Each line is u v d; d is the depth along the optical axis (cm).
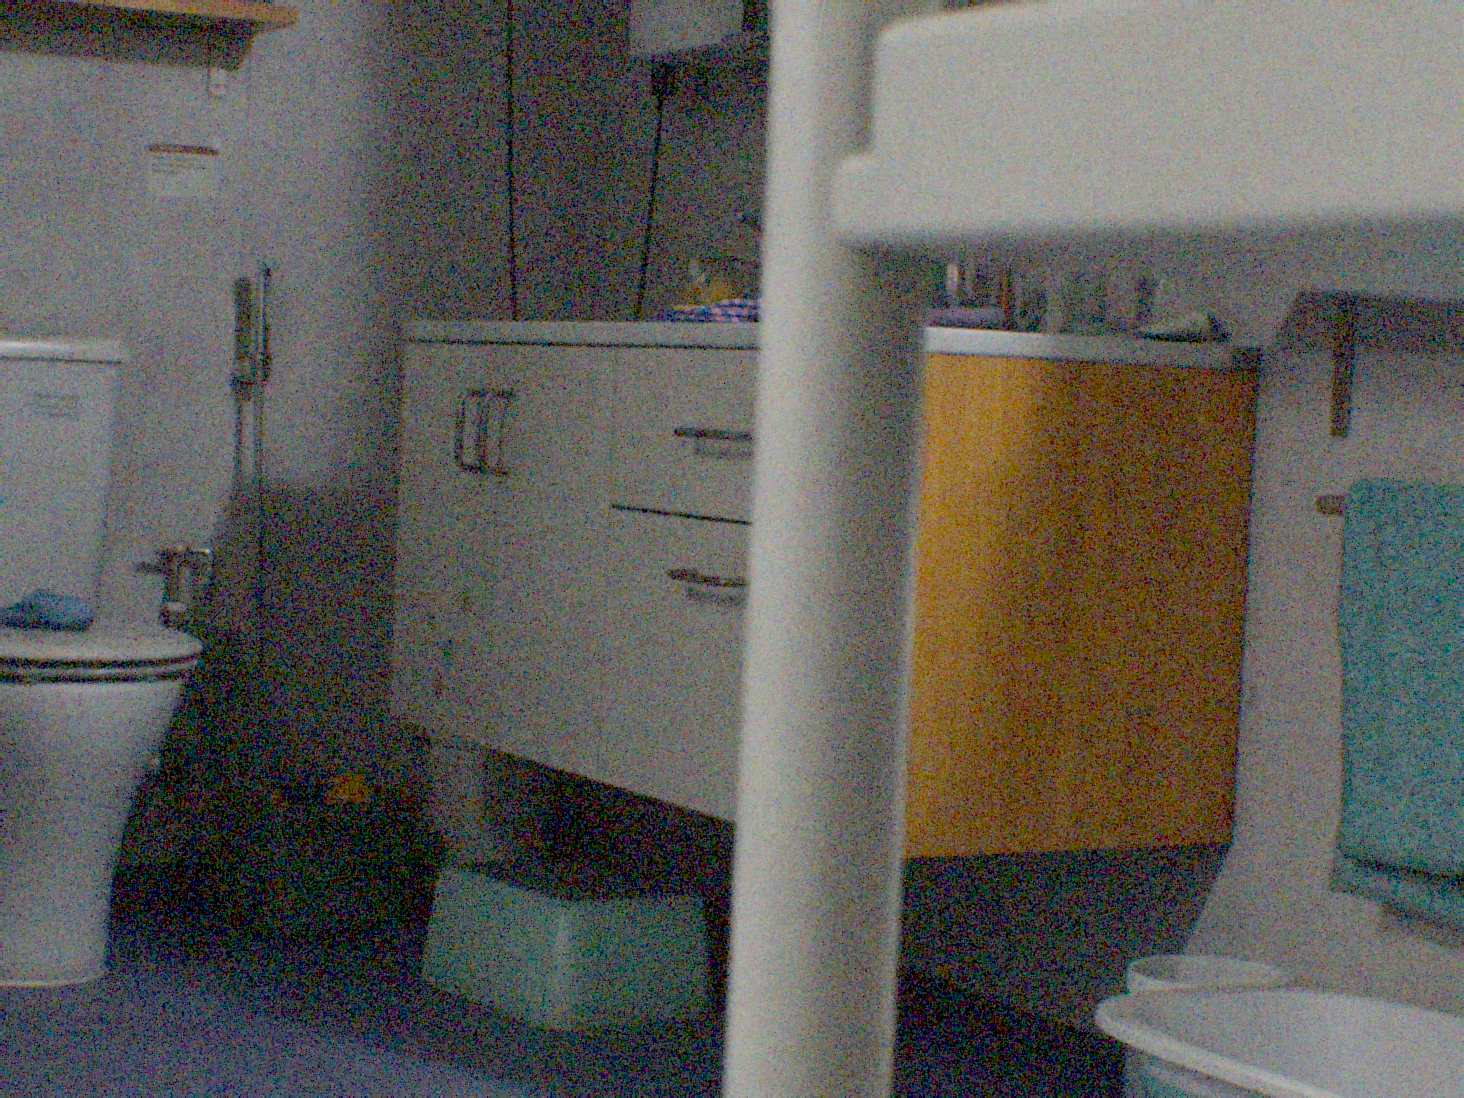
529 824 438.6
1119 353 311.9
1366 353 306.4
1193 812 321.3
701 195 432.5
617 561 346.2
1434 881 285.5
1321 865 311.3
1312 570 313.4
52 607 372.0
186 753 436.5
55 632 368.9
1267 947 318.8
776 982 37.4
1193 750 320.7
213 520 436.1
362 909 418.5
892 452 37.1
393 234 446.7
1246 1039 293.2
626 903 369.0
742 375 321.0
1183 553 318.3
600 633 349.8
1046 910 354.7
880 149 35.8
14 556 404.2
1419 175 27.5
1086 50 32.2
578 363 355.9
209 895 439.3
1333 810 309.8
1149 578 316.3
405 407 401.8
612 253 457.3
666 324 336.3
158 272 429.5
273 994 375.3
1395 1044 290.5
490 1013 370.3
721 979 398.3
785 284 37.2
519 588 369.4
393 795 429.0
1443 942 294.9
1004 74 33.5
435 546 392.3
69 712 358.2
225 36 431.4
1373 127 28.1
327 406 443.5
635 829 447.8
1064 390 309.3
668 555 335.2
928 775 304.4
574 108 459.8
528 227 457.4
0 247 418.1
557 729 359.5
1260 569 320.9
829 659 37.0
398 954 405.2
